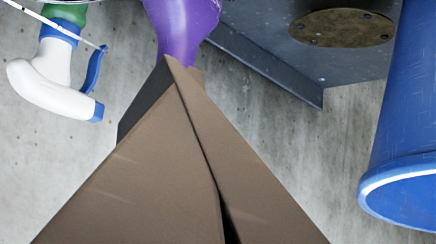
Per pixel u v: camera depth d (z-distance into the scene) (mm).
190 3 758
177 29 760
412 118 690
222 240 55
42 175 811
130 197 53
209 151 65
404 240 1404
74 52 861
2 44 787
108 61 899
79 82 862
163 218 53
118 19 917
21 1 810
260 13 1001
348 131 1286
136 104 80
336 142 1254
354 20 918
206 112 71
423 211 860
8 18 795
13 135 787
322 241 62
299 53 1101
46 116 823
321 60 1113
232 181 63
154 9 761
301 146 1177
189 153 63
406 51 741
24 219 787
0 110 778
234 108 1065
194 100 72
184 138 65
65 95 650
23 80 624
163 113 67
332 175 1235
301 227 62
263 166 68
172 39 760
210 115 71
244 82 1087
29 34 815
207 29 785
